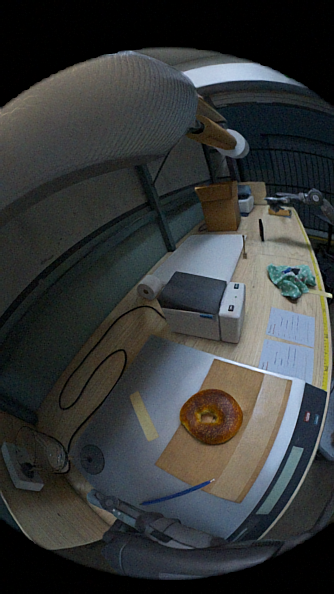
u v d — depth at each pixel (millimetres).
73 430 346
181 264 738
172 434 241
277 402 214
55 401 432
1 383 309
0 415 239
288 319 388
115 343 540
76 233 477
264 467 148
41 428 360
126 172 549
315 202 378
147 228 753
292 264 531
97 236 549
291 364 307
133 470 203
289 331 364
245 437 196
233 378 277
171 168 768
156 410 282
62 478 220
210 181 1217
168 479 181
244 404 236
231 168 1143
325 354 277
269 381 246
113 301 686
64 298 499
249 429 203
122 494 165
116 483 184
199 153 973
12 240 297
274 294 466
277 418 196
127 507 66
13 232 291
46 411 409
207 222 927
